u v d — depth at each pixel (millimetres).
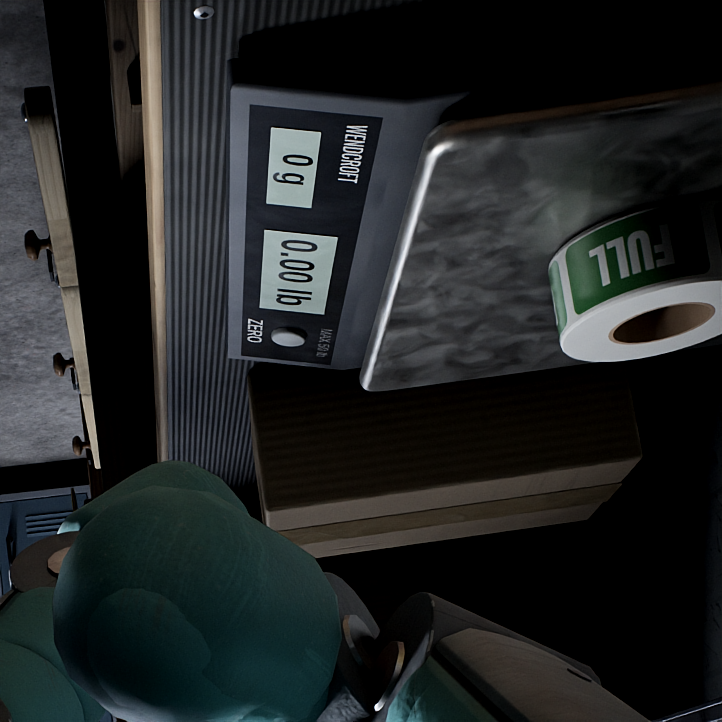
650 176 586
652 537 1215
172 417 953
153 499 115
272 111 549
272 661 116
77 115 1350
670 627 1200
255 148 577
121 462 1284
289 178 596
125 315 1313
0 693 149
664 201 610
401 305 680
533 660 111
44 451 4002
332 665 124
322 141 566
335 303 716
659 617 1221
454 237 614
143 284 1257
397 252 629
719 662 1109
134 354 1305
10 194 2551
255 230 647
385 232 639
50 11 1370
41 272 2874
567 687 103
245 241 659
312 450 872
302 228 640
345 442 872
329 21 537
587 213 610
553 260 647
